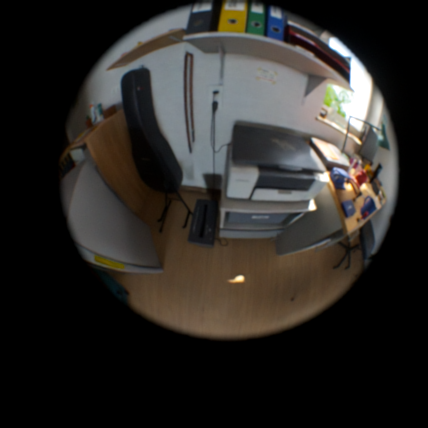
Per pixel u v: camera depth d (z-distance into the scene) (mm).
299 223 588
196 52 356
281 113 596
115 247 241
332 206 352
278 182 371
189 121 673
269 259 726
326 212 383
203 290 502
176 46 301
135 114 457
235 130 508
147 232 709
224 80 490
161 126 693
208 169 970
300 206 434
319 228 399
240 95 548
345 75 150
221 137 751
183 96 553
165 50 305
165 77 449
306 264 629
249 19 89
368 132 342
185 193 1148
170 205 1026
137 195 865
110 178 517
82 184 158
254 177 352
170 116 643
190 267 643
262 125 669
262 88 505
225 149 819
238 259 734
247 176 350
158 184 877
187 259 690
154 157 688
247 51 305
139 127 521
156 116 635
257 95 539
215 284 558
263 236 775
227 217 714
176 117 651
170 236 808
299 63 263
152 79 440
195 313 292
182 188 1174
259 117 634
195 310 321
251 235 743
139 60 297
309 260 653
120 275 312
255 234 721
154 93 514
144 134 559
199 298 434
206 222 644
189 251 744
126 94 352
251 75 458
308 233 473
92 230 139
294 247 554
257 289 522
